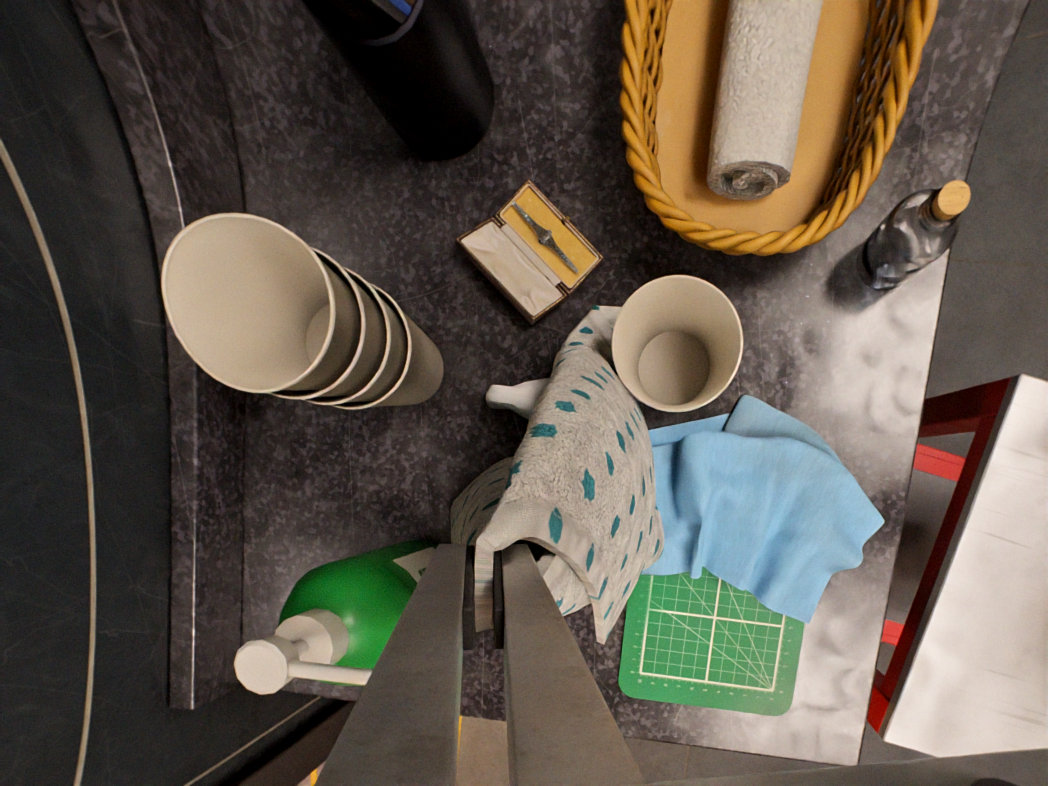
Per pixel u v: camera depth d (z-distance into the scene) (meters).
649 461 0.321
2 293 0.335
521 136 0.419
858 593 0.453
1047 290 1.155
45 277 0.348
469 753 1.347
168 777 0.452
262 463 0.462
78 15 0.381
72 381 0.356
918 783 0.053
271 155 0.430
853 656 0.460
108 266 0.372
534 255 0.426
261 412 0.456
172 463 0.414
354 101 0.422
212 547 0.438
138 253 0.387
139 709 0.418
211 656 0.450
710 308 0.369
